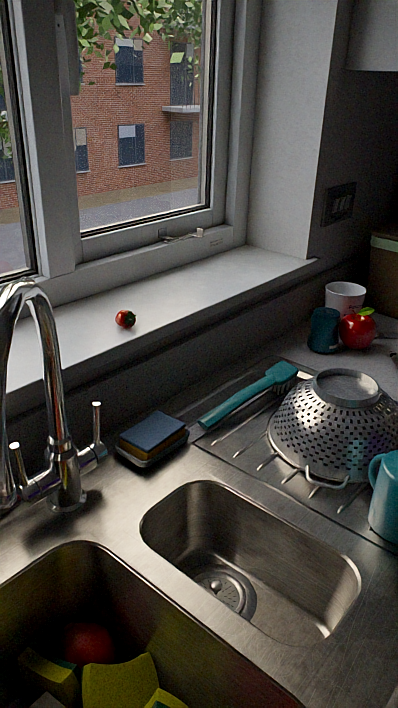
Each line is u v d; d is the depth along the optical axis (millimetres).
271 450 862
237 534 784
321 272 1334
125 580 658
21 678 682
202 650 592
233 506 775
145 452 794
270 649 557
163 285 1072
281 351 1163
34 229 901
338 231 1333
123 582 662
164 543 773
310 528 708
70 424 809
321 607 715
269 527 740
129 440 808
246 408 968
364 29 1061
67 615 714
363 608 603
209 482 785
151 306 975
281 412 879
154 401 950
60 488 702
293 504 746
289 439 840
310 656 552
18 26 764
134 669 646
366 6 1045
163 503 749
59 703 626
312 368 1100
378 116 1299
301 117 1142
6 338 447
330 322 1123
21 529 692
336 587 690
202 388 1018
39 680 646
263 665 542
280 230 1269
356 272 1449
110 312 946
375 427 799
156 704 579
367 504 760
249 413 955
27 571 642
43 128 829
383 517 693
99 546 674
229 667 568
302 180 1189
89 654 668
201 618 587
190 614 592
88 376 834
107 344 836
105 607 708
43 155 844
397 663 548
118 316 873
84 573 697
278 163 1214
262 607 741
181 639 613
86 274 986
